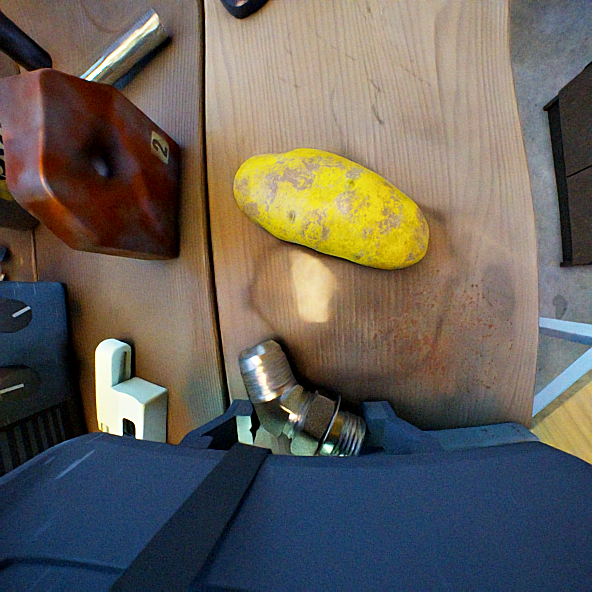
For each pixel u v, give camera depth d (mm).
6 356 109
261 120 115
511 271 101
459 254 105
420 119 102
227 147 120
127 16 123
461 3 92
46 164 57
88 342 149
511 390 106
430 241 107
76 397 154
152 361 140
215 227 125
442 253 107
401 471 58
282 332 123
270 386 100
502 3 89
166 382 139
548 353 830
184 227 128
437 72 98
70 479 50
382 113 105
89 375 152
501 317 104
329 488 55
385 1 98
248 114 116
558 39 714
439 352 111
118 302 141
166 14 119
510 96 93
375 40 101
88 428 159
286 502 51
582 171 637
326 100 109
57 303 141
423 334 112
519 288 101
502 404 107
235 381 131
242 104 116
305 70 109
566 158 681
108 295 142
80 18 130
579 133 629
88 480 51
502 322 104
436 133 102
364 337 117
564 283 795
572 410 221
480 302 105
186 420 140
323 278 117
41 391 127
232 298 127
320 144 112
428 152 103
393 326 114
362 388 119
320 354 121
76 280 147
